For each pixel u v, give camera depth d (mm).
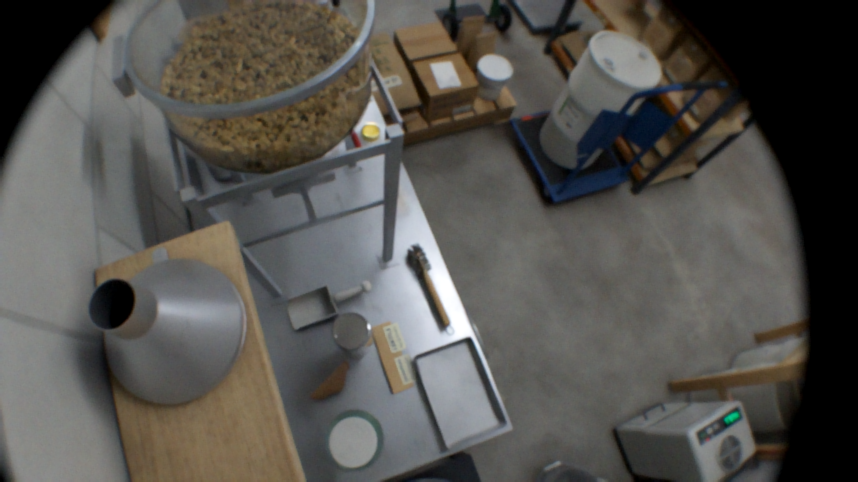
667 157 1842
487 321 1949
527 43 2462
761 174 2291
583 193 2011
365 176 1118
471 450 1789
